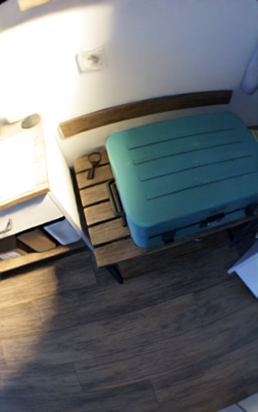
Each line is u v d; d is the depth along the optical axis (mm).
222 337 1165
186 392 1076
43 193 585
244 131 709
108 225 848
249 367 1088
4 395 1087
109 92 713
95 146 963
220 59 640
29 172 570
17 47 427
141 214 629
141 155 689
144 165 677
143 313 1239
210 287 1260
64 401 1085
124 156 692
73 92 667
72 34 455
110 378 1130
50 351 1190
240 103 892
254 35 516
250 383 1052
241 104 899
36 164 593
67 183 873
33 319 1253
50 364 1164
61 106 706
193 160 675
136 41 533
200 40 553
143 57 600
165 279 1291
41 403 1078
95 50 527
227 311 1209
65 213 745
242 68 686
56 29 421
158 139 702
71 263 1349
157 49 577
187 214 624
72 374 1143
